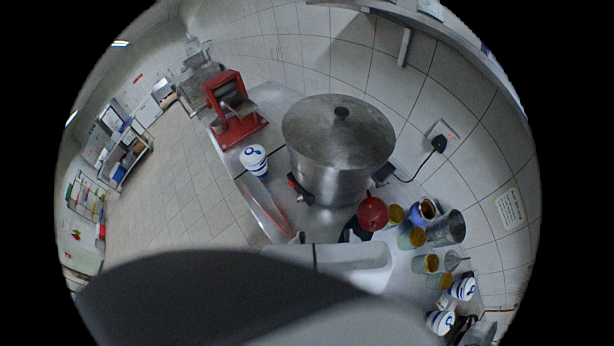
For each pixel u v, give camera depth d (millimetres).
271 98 809
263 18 406
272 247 239
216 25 663
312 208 526
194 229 1401
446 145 287
